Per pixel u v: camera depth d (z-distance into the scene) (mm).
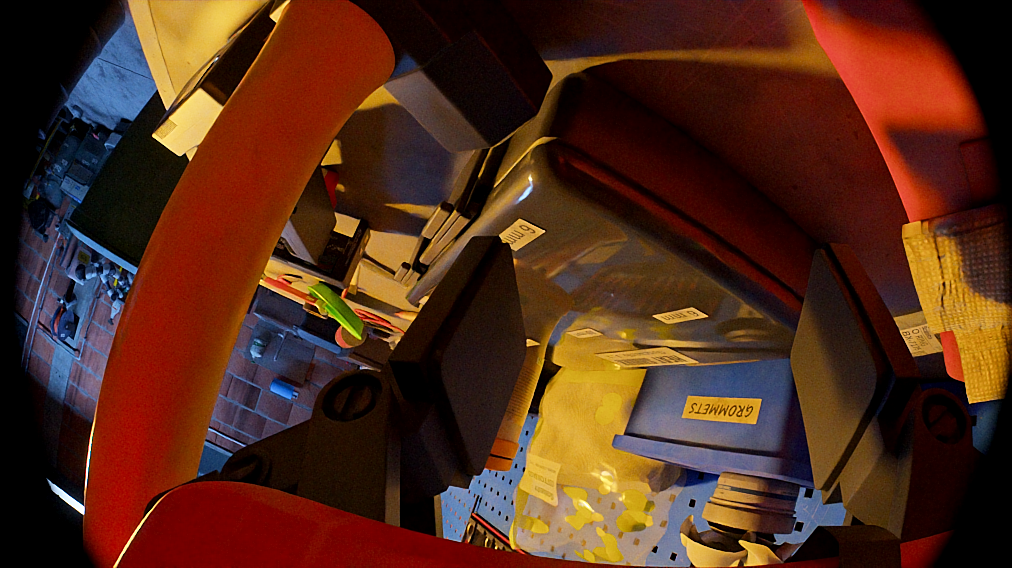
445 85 119
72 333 2863
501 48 119
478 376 78
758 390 297
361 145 264
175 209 69
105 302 3142
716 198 163
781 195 179
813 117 130
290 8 83
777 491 273
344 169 303
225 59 128
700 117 158
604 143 146
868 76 53
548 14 135
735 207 167
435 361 64
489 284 82
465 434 72
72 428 2708
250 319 3891
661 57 137
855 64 53
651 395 395
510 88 127
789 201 180
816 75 112
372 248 465
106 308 3142
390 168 283
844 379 57
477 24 109
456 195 209
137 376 61
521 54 127
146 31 172
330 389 63
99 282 3122
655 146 155
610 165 146
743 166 173
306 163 90
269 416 3839
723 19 111
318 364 4135
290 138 83
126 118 2448
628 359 325
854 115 117
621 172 147
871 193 147
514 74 125
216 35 177
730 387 322
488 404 83
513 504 876
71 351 2836
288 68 81
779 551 272
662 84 149
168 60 204
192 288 70
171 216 69
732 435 298
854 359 54
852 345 55
